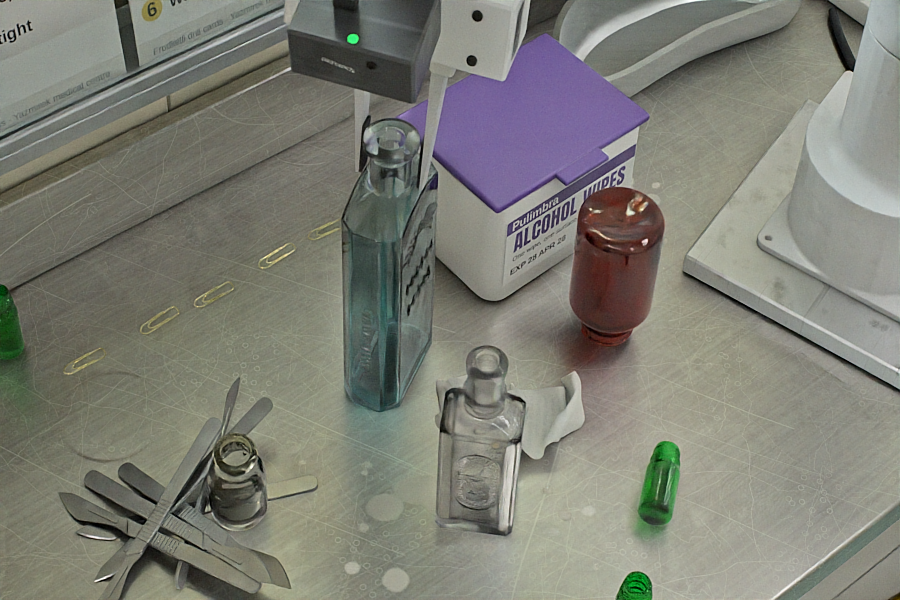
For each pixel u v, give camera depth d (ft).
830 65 4.241
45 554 3.189
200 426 3.408
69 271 3.677
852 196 3.481
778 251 3.692
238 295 3.648
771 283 3.650
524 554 3.232
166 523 3.193
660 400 3.495
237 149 3.844
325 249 3.747
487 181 3.468
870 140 3.442
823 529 3.291
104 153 3.592
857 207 3.471
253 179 3.887
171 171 3.744
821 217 3.569
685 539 3.266
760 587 3.198
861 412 3.492
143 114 3.664
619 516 3.298
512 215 3.475
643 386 3.519
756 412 3.483
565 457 3.389
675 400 3.497
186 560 3.137
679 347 3.593
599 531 3.273
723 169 3.967
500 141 3.550
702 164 3.975
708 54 4.248
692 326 3.634
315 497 3.303
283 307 3.629
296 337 3.574
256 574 3.089
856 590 4.532
